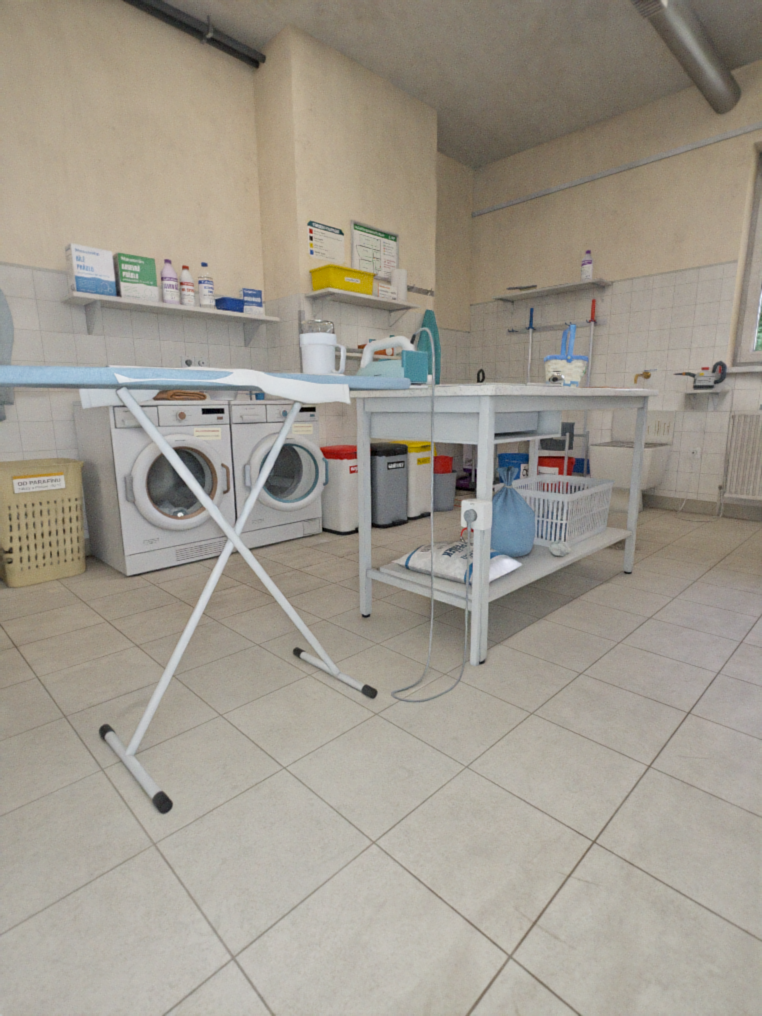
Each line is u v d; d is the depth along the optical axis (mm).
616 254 4084
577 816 1078
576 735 1337
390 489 3526
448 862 972
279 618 2074
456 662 1714
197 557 2801
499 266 4799
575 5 2857
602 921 862
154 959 810
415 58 3275
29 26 2480
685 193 3711
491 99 3723
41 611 2167
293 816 1083
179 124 2999
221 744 1312
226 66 3141
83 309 2784
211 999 755
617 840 1019
